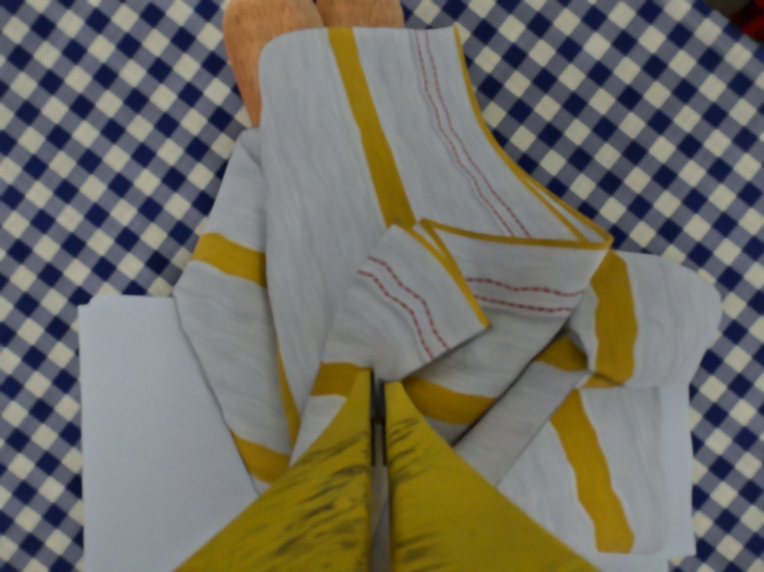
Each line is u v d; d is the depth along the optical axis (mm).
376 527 135
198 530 172
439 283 152
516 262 155
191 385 166
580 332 151
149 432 167
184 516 171
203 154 209
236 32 172
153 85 209
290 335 154
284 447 169
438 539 79
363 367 152
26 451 214
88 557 169
